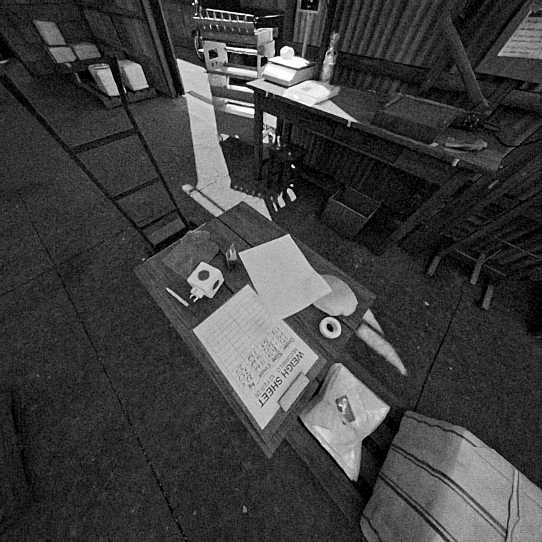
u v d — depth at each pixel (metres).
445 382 1.085
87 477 0.863
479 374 1.109
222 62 2.117
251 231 0.688
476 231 1.266
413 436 0.772
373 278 1.455
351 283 0.577
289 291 0.557
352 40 1.366
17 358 1.123
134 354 1.143
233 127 2.346
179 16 5.296
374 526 0.654
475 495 0.555
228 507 0.820
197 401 1.022
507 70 0.983
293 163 2.333
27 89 3.650
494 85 1.042
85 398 1.023
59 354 1.138
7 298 1.327
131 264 1.495
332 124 1.196
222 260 0.617
